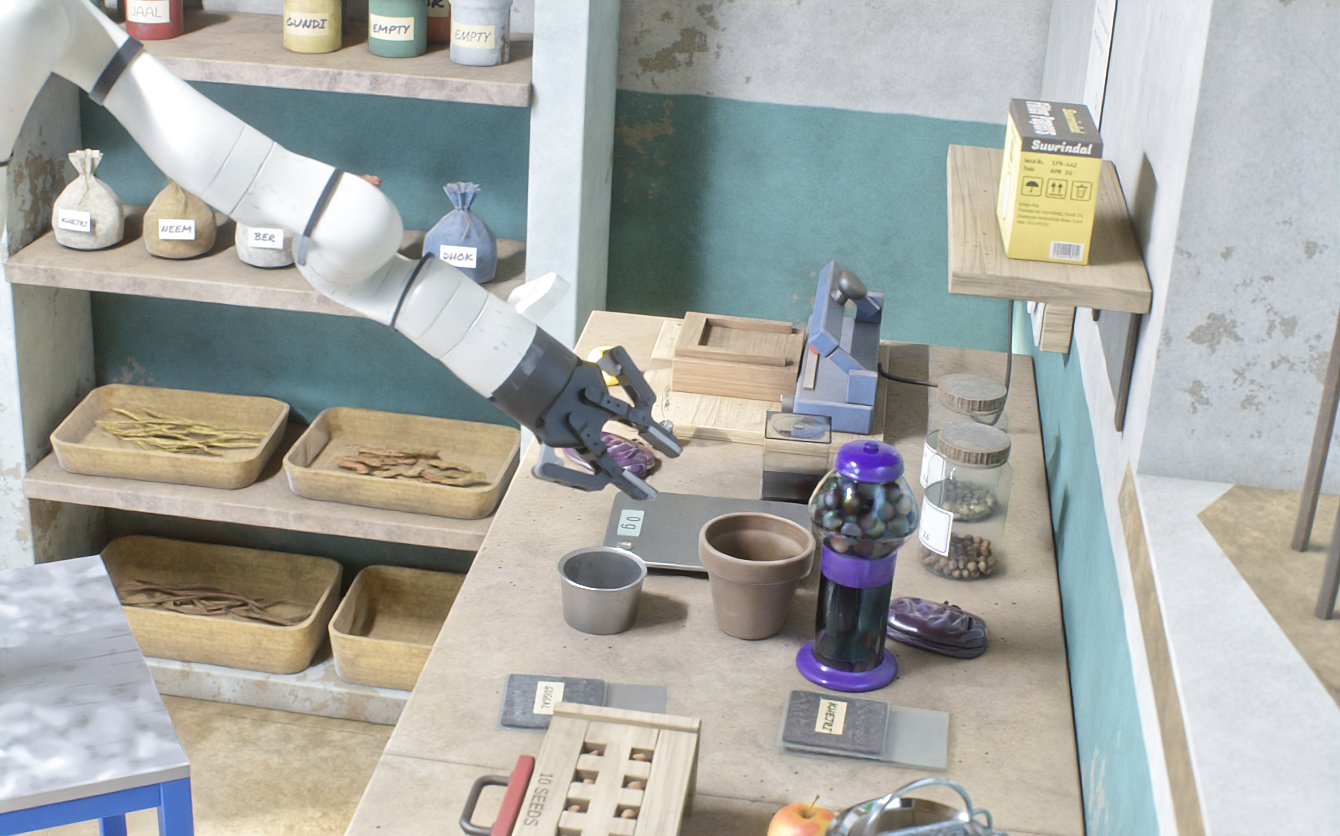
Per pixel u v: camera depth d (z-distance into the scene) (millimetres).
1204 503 1545
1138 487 1570
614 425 2352
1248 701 1267
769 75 3019
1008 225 1642
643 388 1639
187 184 1490
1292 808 1153
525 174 3141
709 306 3189
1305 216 1483
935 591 2010
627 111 3075
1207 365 1544
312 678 3249
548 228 2841
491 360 1561
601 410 1622
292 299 2923
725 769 1690
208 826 2948
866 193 3074
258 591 3467
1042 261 1639
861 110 3021
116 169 3238
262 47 2871
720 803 1643
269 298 2928
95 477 3142
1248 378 1543
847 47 2984
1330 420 1427
